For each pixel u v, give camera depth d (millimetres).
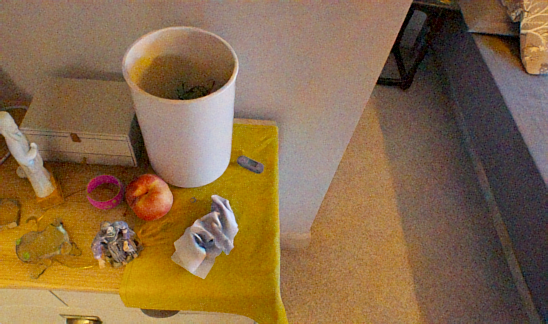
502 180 1616
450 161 2091
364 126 2167
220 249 721
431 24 1999
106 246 672
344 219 1795
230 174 853
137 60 689
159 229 757
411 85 2429
